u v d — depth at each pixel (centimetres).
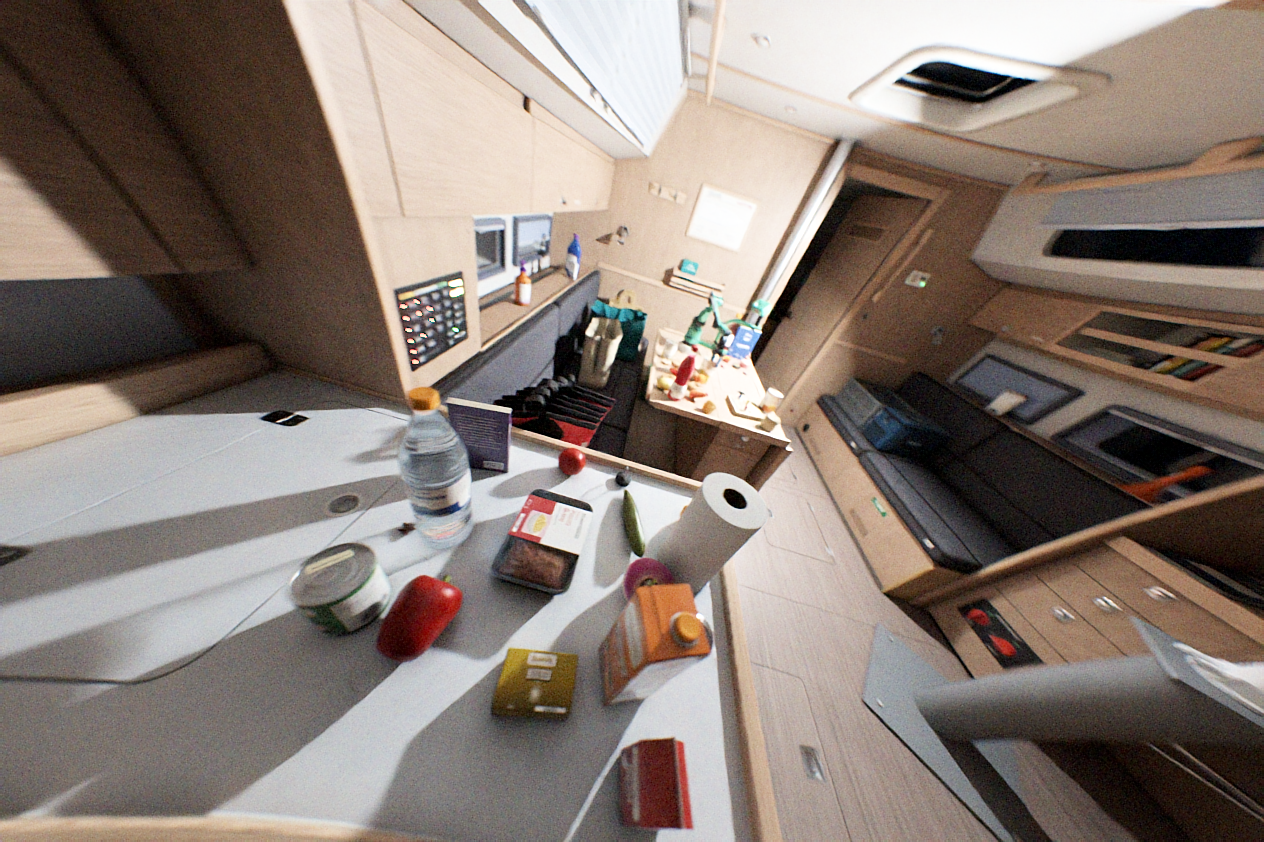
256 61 44.0
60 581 42.1
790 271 235.4
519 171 97.0
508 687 39.3
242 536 48.5
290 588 36.5
